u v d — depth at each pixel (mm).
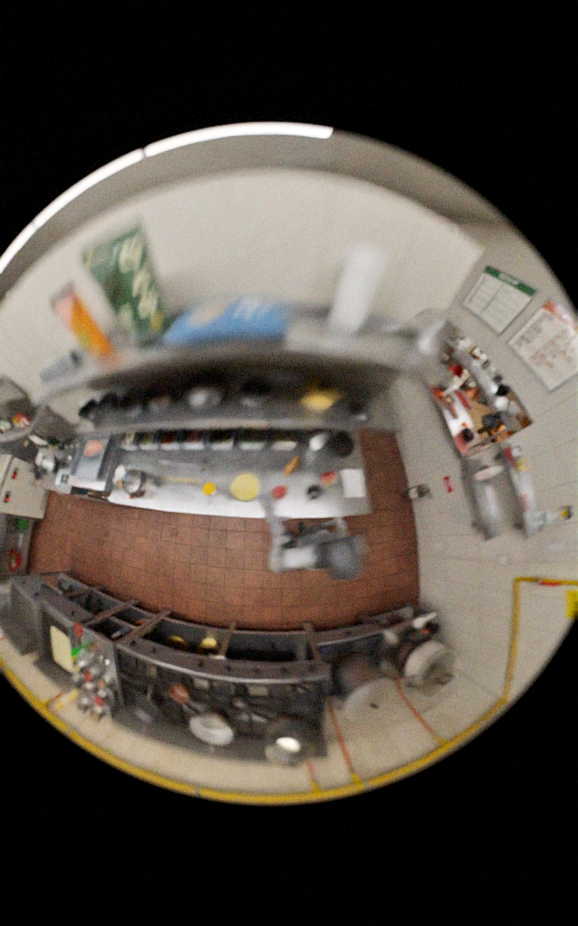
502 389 598
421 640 682
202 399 545
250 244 236
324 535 633
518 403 1907
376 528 1628
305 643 1034
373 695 419
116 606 980
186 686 458
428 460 1495
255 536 1608
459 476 1078
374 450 2005
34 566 1100
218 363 630
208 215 155
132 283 207
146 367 346
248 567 1486
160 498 900
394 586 1359
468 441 997
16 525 1005
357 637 880
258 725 424
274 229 201
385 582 1387
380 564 1471
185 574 1424
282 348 332
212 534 1602
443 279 209
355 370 638
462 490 1034
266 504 844
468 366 788
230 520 1664
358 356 331
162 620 1055
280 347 329
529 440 436
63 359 312
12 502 925
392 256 212
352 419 625
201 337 302
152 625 911
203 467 909
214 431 1012
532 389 363
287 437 1001
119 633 723
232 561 1504
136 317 283
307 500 917
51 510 1520
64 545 1353
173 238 189
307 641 1042
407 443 1854
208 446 1038
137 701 348
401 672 598
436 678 376
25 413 604
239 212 158
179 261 251
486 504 729
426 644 625
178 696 413
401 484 1826
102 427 610
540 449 362
